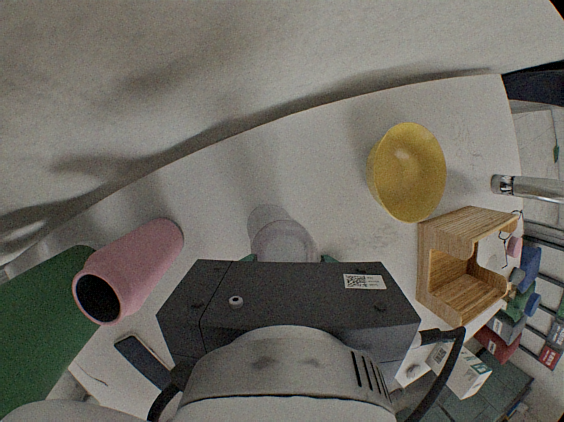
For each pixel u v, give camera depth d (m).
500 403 1.031
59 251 0.301
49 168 0.142
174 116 0.205
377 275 0.116
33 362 0.103
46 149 0.113
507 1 0.072
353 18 0.122
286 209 0.349
